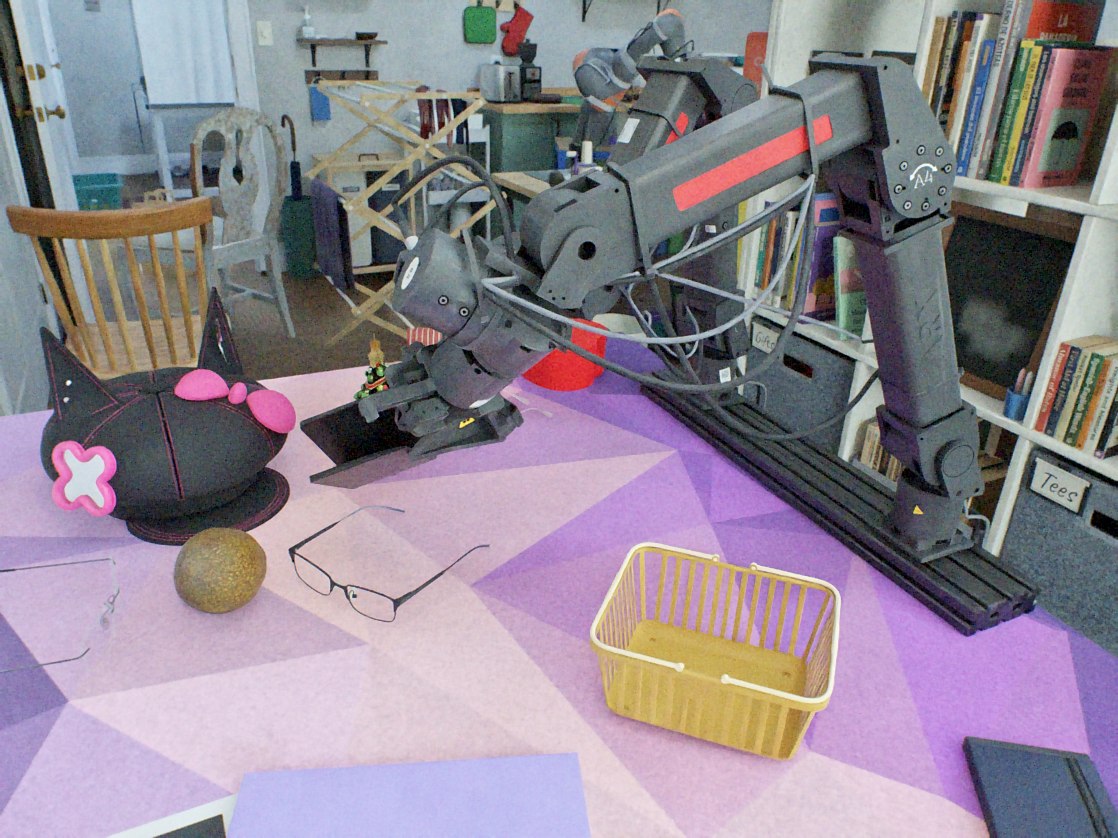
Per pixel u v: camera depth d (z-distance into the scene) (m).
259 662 0.660
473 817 0.525
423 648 0.681
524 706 0.627
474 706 0.625
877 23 1.689
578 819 0.526
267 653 0.669
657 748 0.594
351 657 0.669
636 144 0.819
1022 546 1.341
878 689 0.653
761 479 0.945
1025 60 1.185
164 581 0.750
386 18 4.302
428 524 0.850
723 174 0.553
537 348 0.562
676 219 0.557
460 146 4.764
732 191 0.559
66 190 3.547
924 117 0.558
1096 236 1.150
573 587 0.762
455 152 4.628
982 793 0.551
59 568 0.761
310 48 4.193
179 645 0.674
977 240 1.412
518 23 4.583
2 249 2.574
